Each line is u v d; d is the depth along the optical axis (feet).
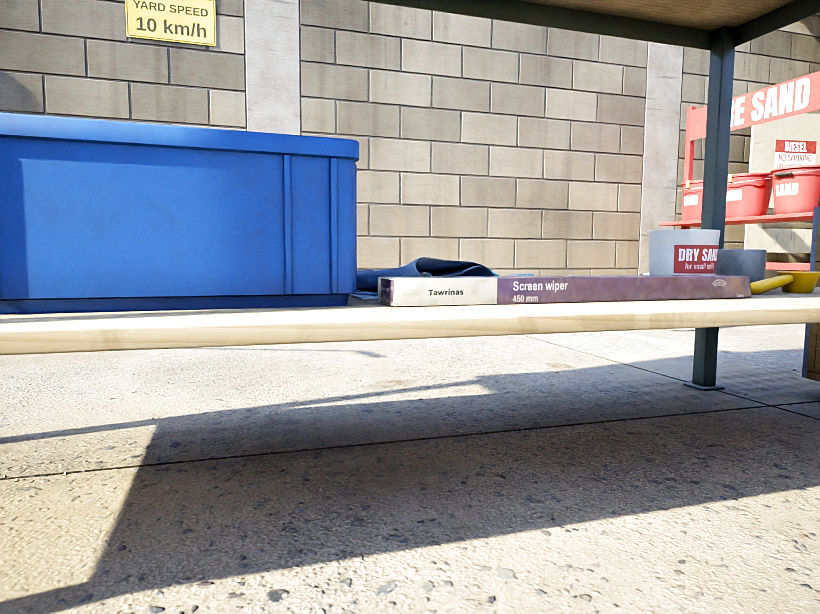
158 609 1.545
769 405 3.724
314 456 2.717
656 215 13.503
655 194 13.440
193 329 1.420
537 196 12.524
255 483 2.394
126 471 2.514
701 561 1.808
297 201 1.847
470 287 2.005
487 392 4.002
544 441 2.959
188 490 2.318
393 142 11.451
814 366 3.856
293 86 10.770
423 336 1.605
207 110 10.365
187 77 10.218
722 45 3.915
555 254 12.789
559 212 12.721
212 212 1.764
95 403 3.637
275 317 1.596
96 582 1.669
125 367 4.777
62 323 1.429
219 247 1.780
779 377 4.569
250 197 1.798
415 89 11.480
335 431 3.100
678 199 13.657
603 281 2.191
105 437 2.972
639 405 3.684
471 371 4.716
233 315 1.639
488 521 2.068
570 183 12.741
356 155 1.898
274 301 1.874
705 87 13.601
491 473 2.522
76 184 1.636
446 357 5.347
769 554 1.853
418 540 1.927
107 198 1.665
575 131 12.655
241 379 4.356
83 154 1.635
